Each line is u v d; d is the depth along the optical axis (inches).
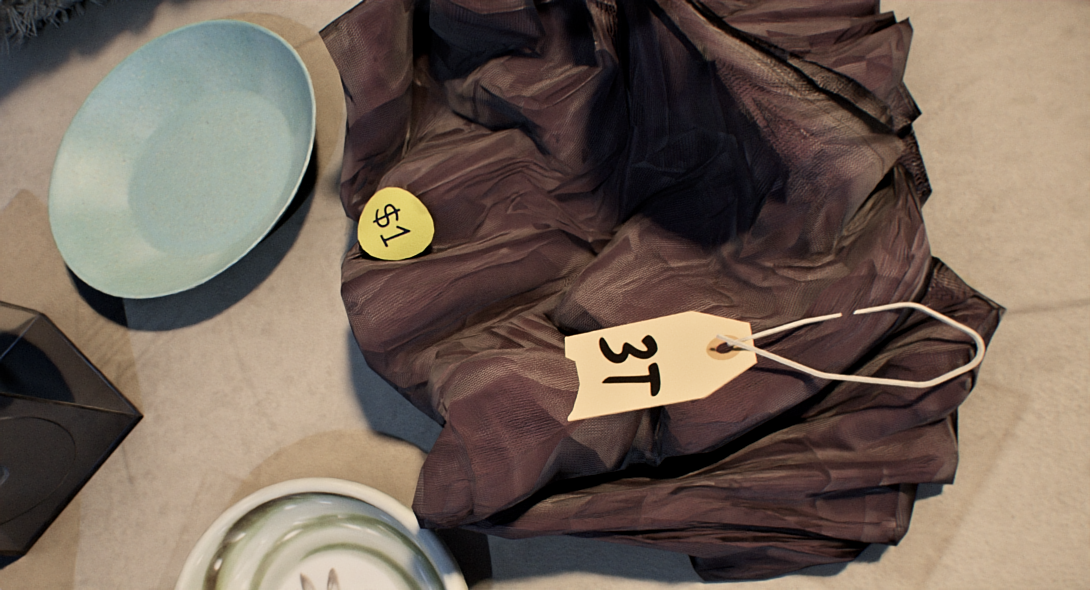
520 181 10.66
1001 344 8.90
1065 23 9.29
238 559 11.68
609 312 9.38
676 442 8.78
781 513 8.74
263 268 13.34
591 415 8.50
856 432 8.63
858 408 8.67
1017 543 8.47
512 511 9.30
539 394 8.61
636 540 9.02
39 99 16.67
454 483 8.51
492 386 8.61
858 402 8.70
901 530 8.53
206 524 12.74
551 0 10.06
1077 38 9.21
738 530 8.84
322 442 12.19
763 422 8.64
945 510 8.79
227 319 13.43
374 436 11.84
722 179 9.62
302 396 12.50
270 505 11.35
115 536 13.44
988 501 8.65
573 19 10.21
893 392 8.52
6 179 16.56
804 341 8.27
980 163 9.35
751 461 8.84
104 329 14.54
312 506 11.28
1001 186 9.22
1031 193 9.08
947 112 9.61
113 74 14.59
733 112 8.10
